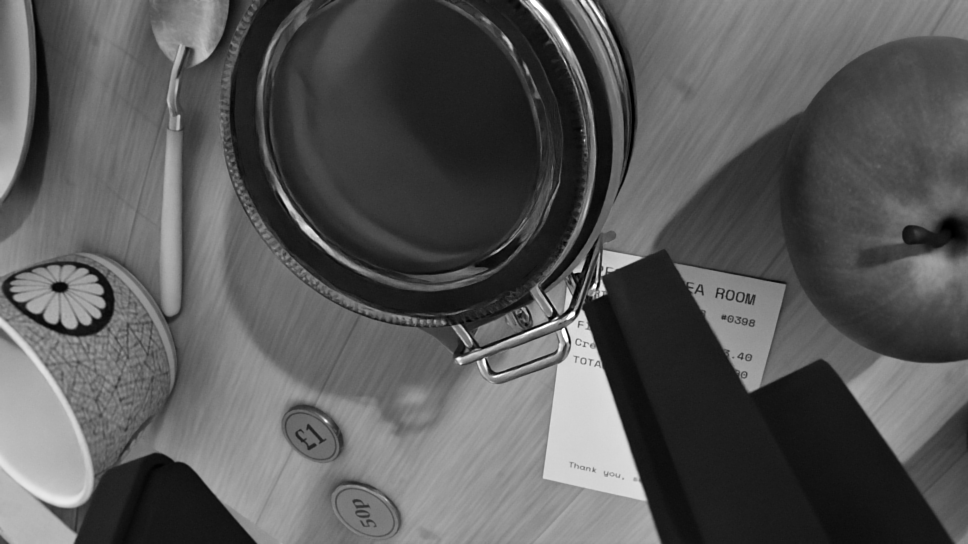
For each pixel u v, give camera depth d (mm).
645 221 206
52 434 270
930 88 124
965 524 205
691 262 206
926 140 122
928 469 203
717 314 208
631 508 239
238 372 272
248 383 272
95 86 250
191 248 259
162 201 246
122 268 270
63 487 247
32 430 266
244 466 290
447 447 253
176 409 292
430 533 271
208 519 62
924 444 201
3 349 267
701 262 205
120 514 54
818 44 177
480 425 246
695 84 190
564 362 228
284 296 253
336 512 280
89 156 262
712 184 197
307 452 271
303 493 285
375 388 254
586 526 247
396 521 271
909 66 128
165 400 276
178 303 264
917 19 167
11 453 254
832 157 135
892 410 201
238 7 222
